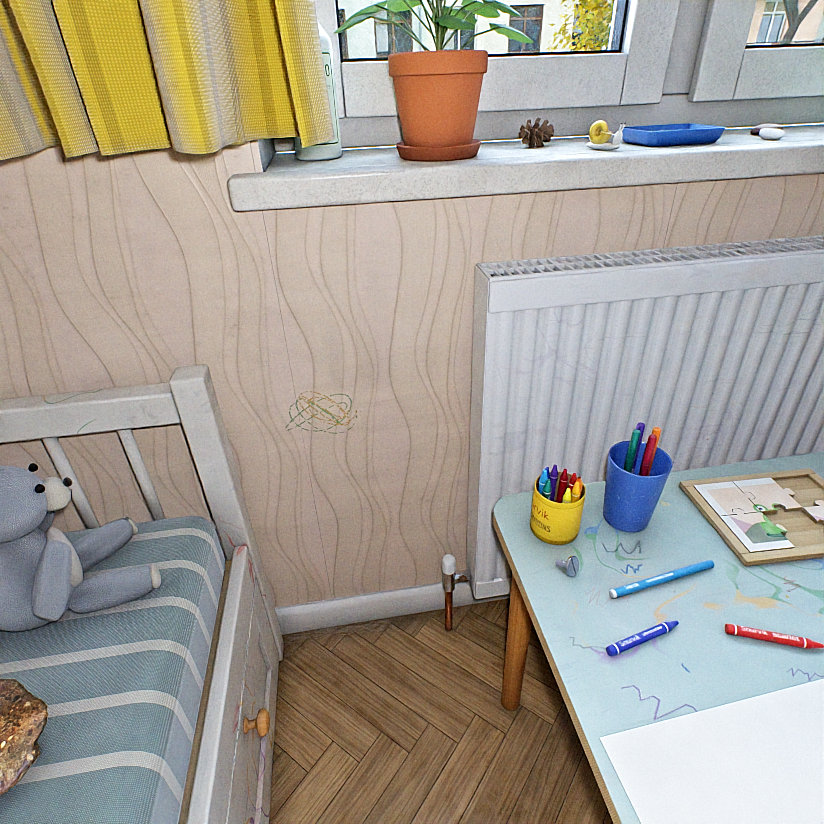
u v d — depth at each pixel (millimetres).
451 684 984
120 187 626
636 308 717
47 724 524
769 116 901
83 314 696
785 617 566
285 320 745
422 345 801
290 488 905
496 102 802
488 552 923
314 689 984
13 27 492
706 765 448
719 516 684
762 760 450
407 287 749
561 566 627
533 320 696
